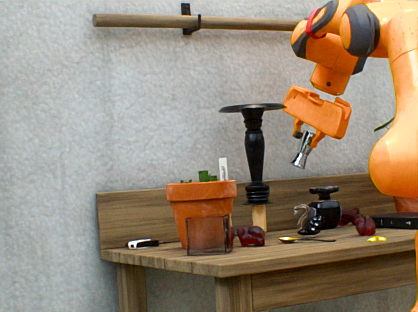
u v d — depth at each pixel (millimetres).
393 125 1502
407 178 1444
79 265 2039
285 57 2350
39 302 1986
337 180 2381
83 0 2074
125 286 2011
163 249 1963
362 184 2423
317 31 1960
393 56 1563
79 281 2037
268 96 2317
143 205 2096
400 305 2511
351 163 2443
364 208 2423
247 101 2285
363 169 2463
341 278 1748
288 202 2299
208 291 2203
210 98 2231
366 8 1656
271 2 2336
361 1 1759
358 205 2413
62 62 2041
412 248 1807
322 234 2078
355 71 2069
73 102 2051
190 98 2203
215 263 1606
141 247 2021
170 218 2130
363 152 2465
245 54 2288
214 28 2198
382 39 1632
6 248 1955
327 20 1898
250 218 2240
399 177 1444
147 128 2142
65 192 2031
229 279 1621
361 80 2474
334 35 2049
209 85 2232
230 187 1912
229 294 1620
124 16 2067
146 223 2098
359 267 1771
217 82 2243
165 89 2170
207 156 2220
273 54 2331
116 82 2107
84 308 2040
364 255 1743
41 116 2011
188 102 2200
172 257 1771
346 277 1754
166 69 2174
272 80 2326
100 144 2080
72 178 2041
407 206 2276
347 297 2416
